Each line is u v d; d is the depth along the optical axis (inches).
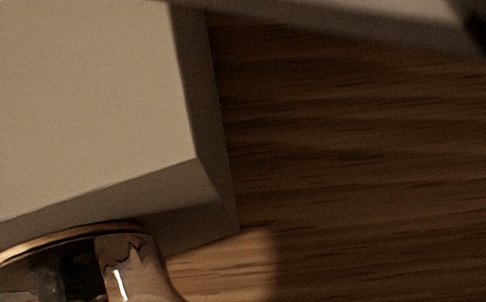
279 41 11.70
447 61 11.49
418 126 11.36
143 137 8.27
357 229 11.18
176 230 9.96
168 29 8.36
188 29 9.32
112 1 8.41
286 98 11.56
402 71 11.51
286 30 11.72
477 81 11.41
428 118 11.37
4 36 8.42
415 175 11.25
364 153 11.35
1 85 8.38
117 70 8.34
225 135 11.53
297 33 11.71
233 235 11.28
